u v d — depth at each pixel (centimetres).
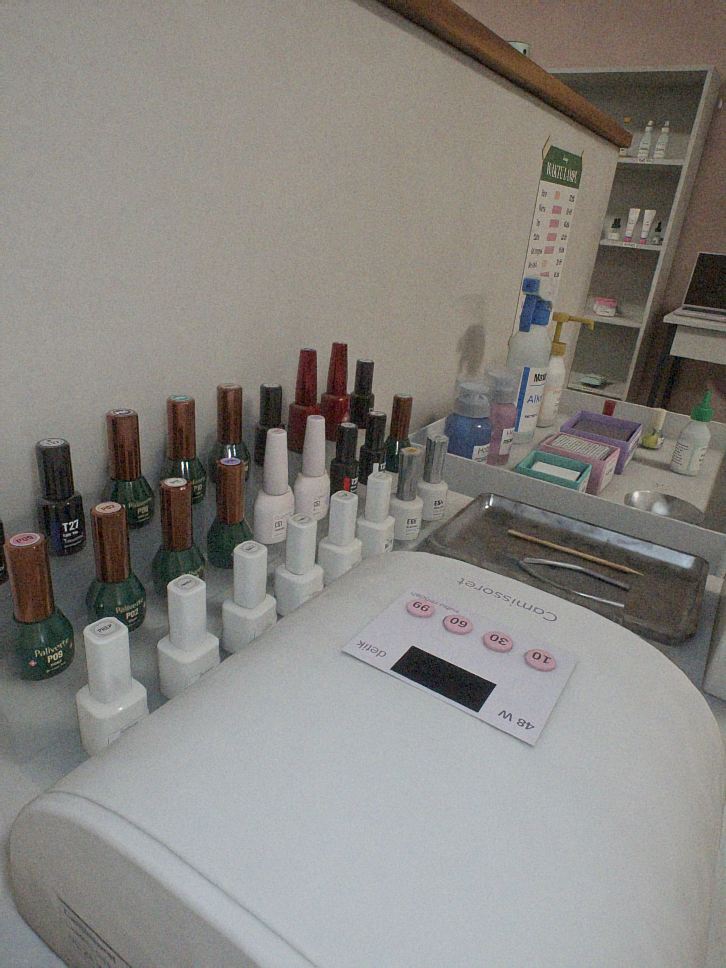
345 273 57.9
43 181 32.8
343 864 16.5
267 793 18.3
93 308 37.3
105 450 41.0
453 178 70.2
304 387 48.6
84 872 18.5
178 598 30.7
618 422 88.6
